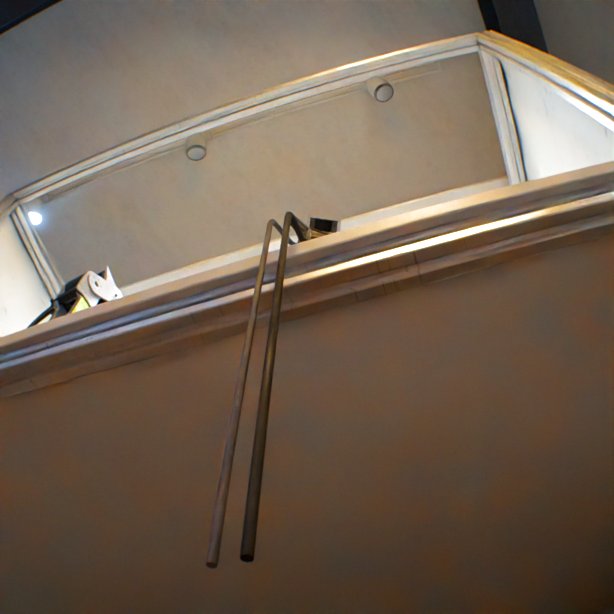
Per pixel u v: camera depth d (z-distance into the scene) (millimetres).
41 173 2481
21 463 756
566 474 749
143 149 1531
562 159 1161
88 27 2207
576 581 887
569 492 767
